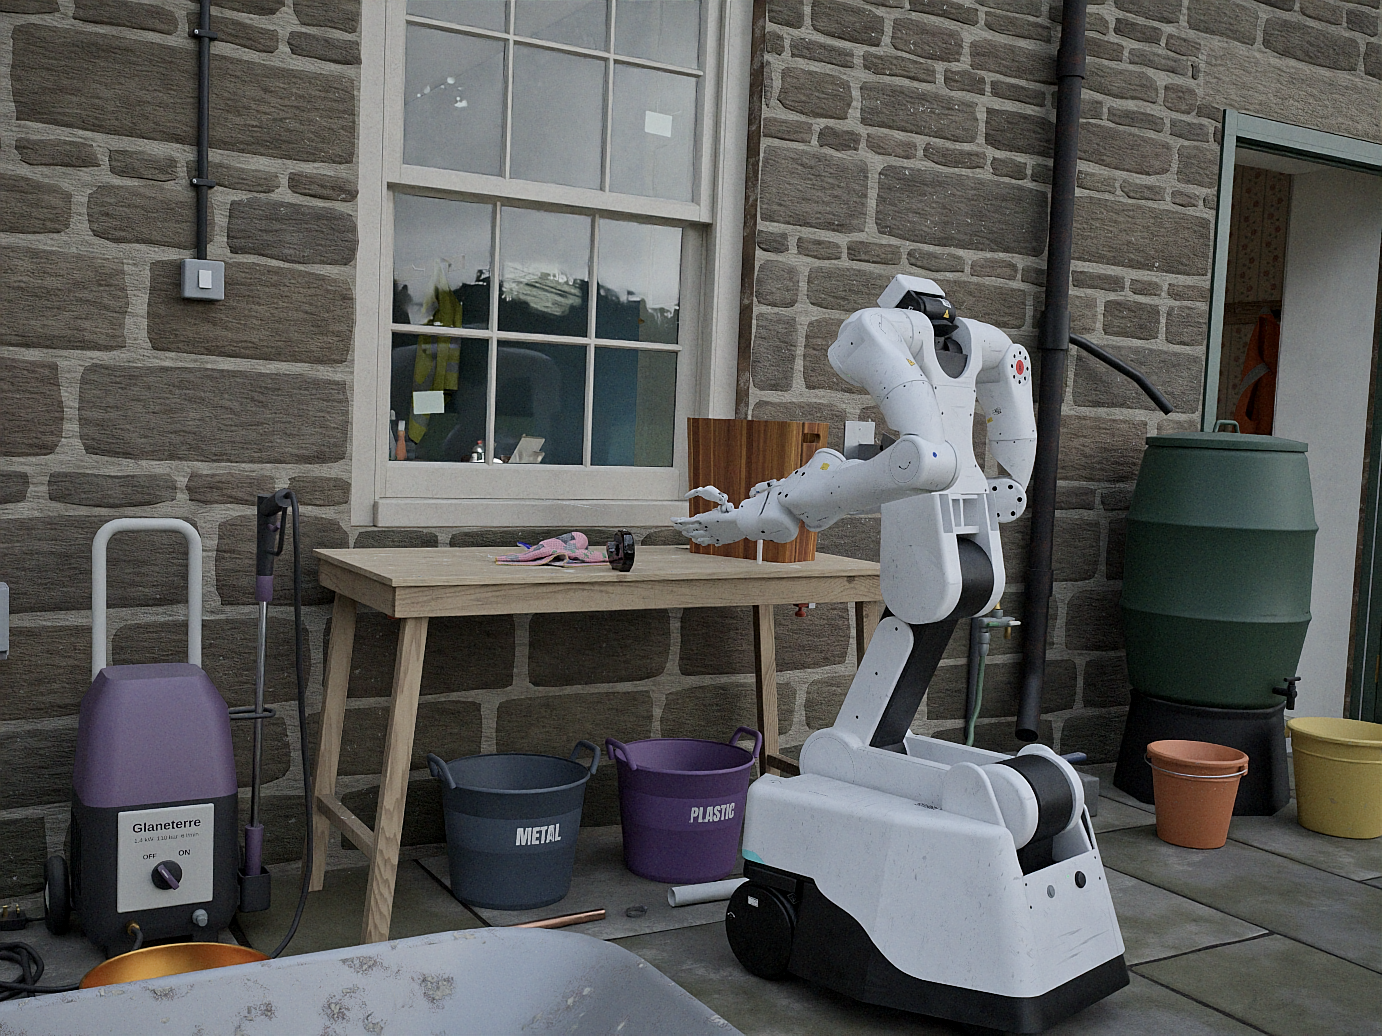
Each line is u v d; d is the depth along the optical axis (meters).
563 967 1.253
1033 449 2.757
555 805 2.939
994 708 4.140
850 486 2.396
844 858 2.475
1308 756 3.796
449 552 3.068
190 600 2.805
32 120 2.721
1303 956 2.878
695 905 3.032
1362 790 3.728
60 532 2.812
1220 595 3.879
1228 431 6.521
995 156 3.956
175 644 2.943
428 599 2.596
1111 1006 2.582
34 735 2.821
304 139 2.983
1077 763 4.338
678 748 3.425
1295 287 5.413
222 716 2.675
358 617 3.139
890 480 2.310
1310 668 5.363
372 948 1.232
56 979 2.508
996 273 3.994
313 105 2.986
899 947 2.395
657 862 3.163
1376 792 3.733
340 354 3.064
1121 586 4.370
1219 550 3.872
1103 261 4.201
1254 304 6.371
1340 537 5.251
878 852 2.439
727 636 3.643
